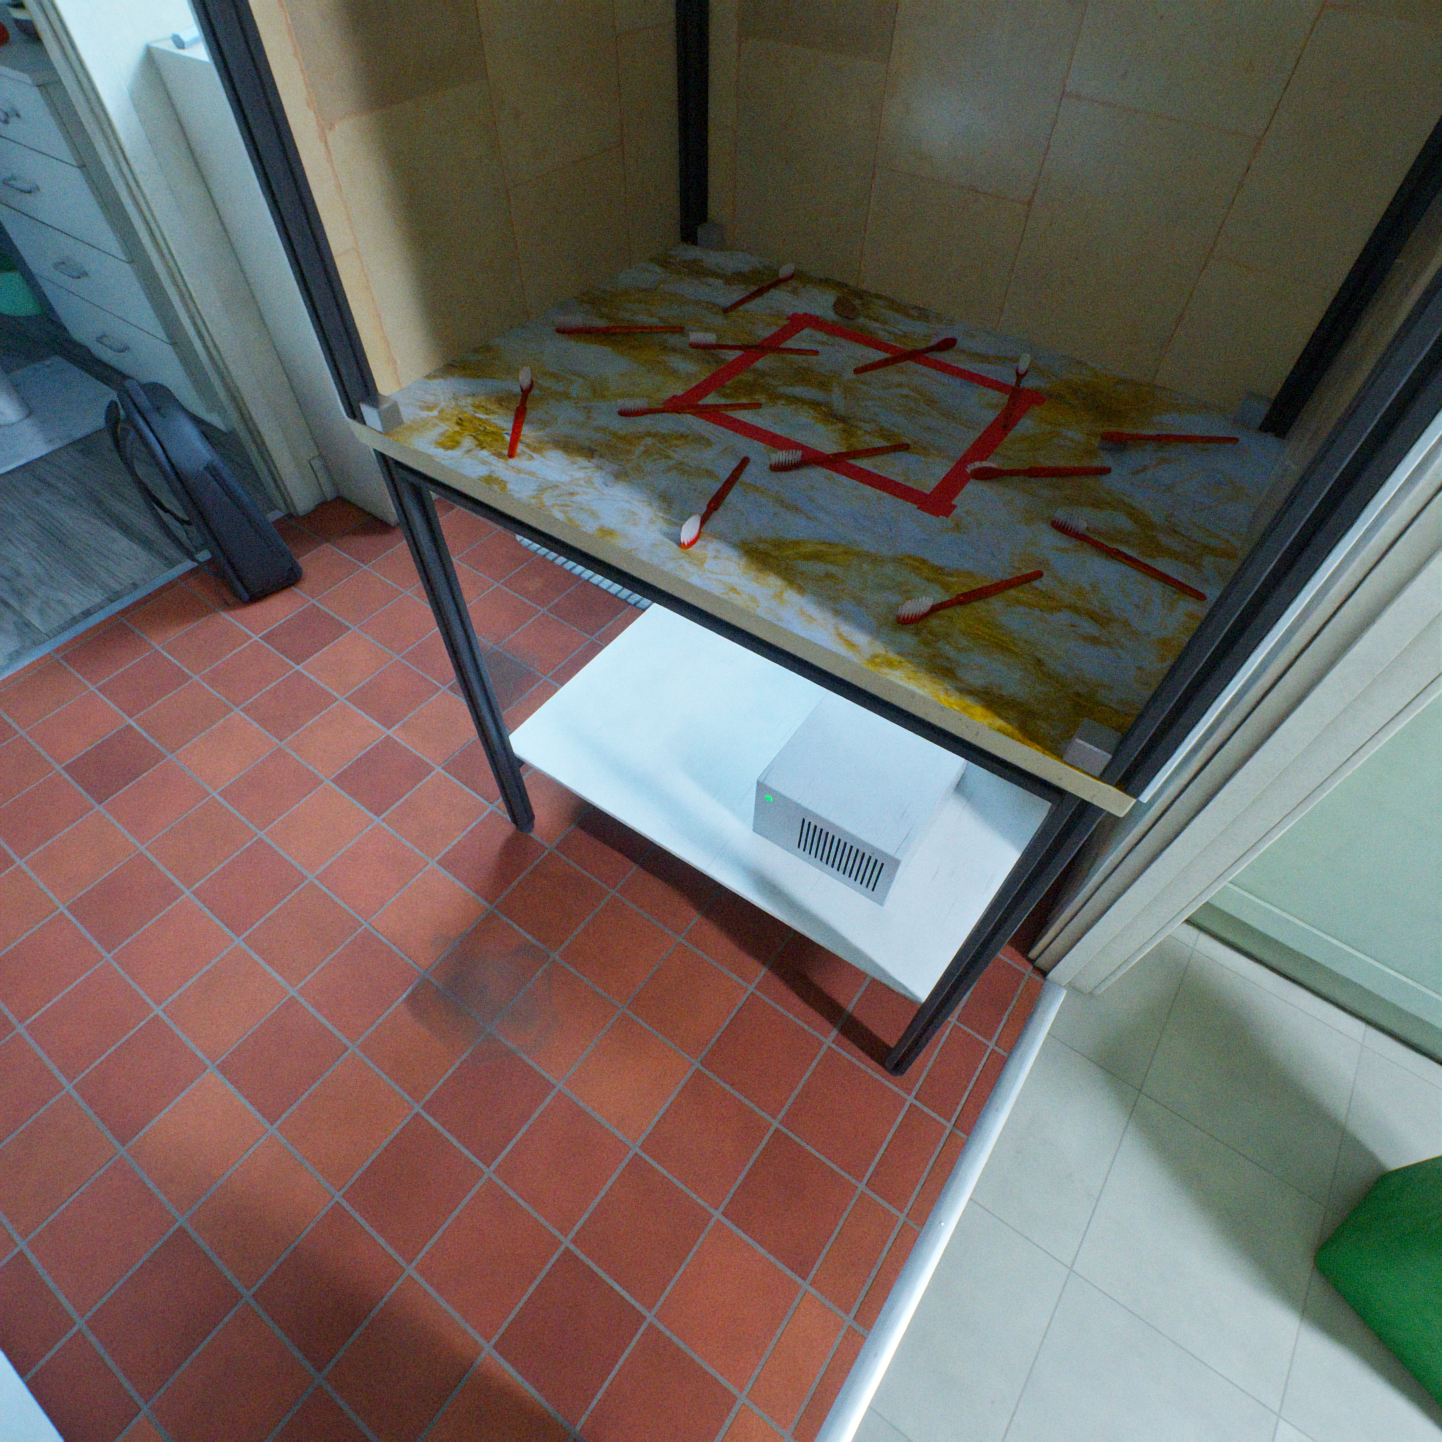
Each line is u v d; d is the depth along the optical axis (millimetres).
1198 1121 1232
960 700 618
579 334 951
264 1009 1278
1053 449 840
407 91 714
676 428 833
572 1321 1047
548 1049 1262
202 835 1467
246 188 1447
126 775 1539
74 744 1579
